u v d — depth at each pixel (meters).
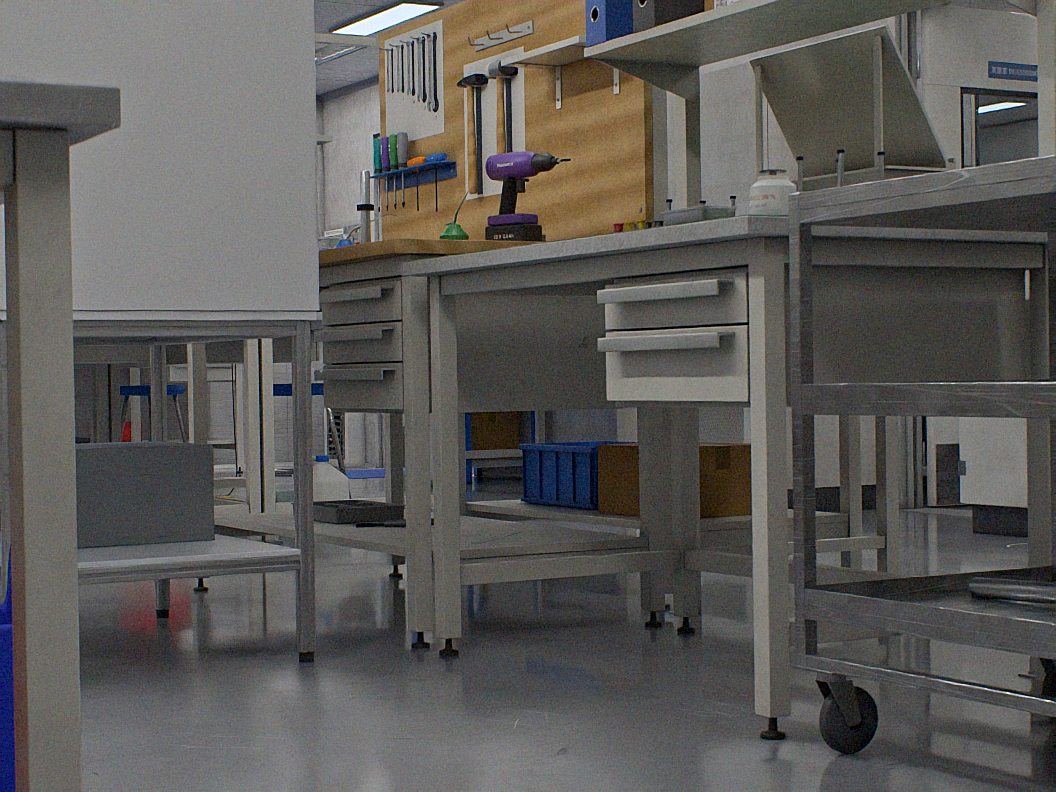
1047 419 3.243
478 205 4.997
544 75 4.688
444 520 3.920
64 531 1.436
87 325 3.647
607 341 3.287
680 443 4.202
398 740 3.017
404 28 5.355
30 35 3.576
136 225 3.676
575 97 4.563
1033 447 3.272
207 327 3.770
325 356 4.415
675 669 3.697
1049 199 2.505
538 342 4.226
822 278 3.065
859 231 3.007
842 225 2.894
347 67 11.745
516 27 4.795
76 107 1.409
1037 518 3.267
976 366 3.223
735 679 3.565
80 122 1.411
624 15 4.023
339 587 5.252
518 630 4.302
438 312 3.914
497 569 3.986
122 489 4.008
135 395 9.168
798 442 2.854
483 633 4.261
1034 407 2.434
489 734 3.056
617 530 7.028
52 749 1.432
